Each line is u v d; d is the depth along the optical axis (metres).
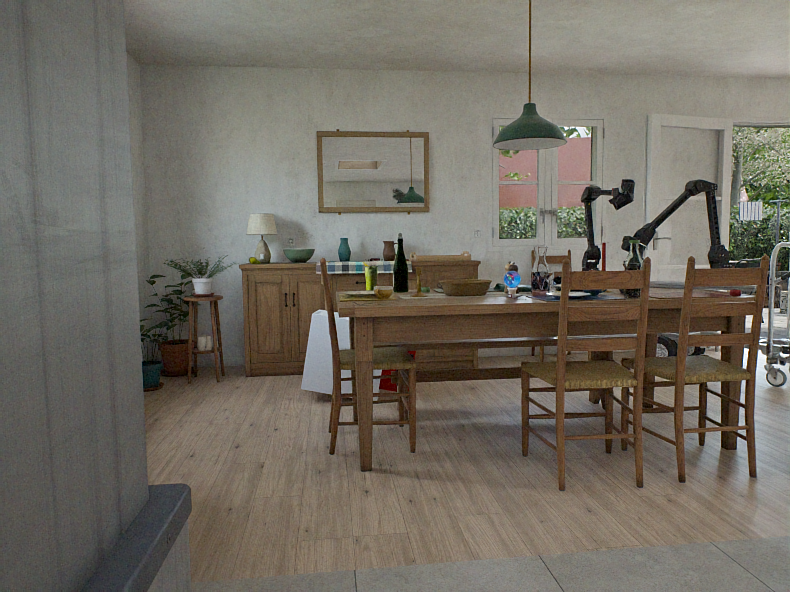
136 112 4.599
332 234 4.993
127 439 0.282
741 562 1.833
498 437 3.046
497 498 2.317
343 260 4.857
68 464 0.221
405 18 3.819
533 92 5.096
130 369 0.288
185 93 4.760
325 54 4.514
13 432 0.185
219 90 4.789
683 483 2.436
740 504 2.235
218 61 4.649
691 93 5.266
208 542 2.003
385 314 2.505
